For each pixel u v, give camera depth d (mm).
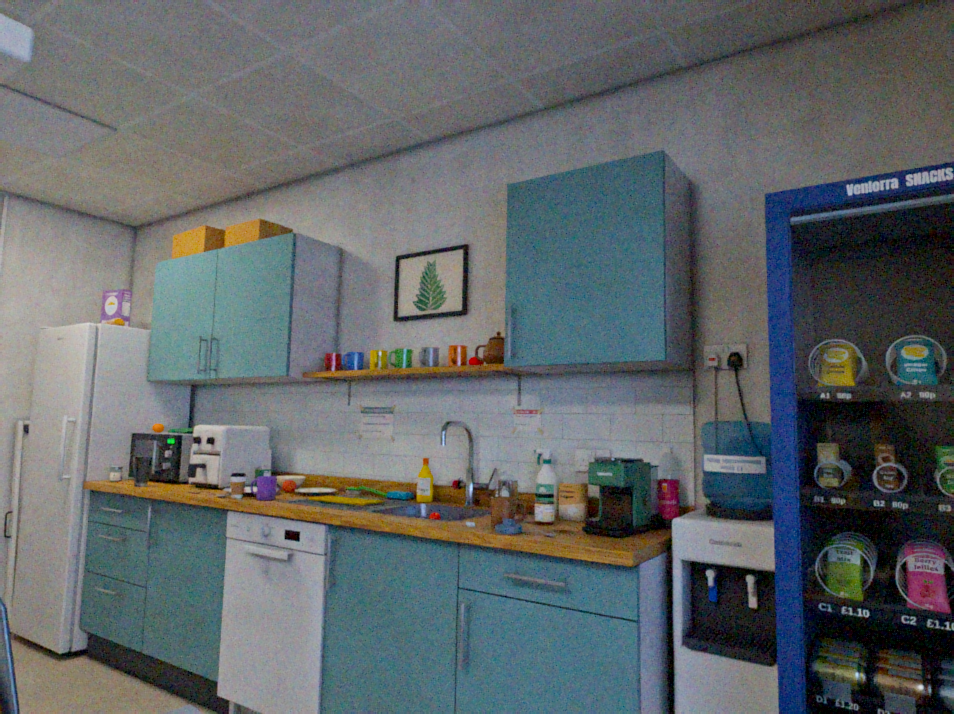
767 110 2258
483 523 2216
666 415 2339
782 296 1551
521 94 2650
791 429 1511
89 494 3446
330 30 2249
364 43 2321
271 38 2303
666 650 1939
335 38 2295
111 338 3575
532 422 2641
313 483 3299
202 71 2530
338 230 3414
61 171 3583
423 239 3079
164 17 2197
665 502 2199
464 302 2884
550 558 1917
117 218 4395
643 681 1769
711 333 2288
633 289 2130
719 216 2313
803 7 2073
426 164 3116
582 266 2242
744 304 2236
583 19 2158
